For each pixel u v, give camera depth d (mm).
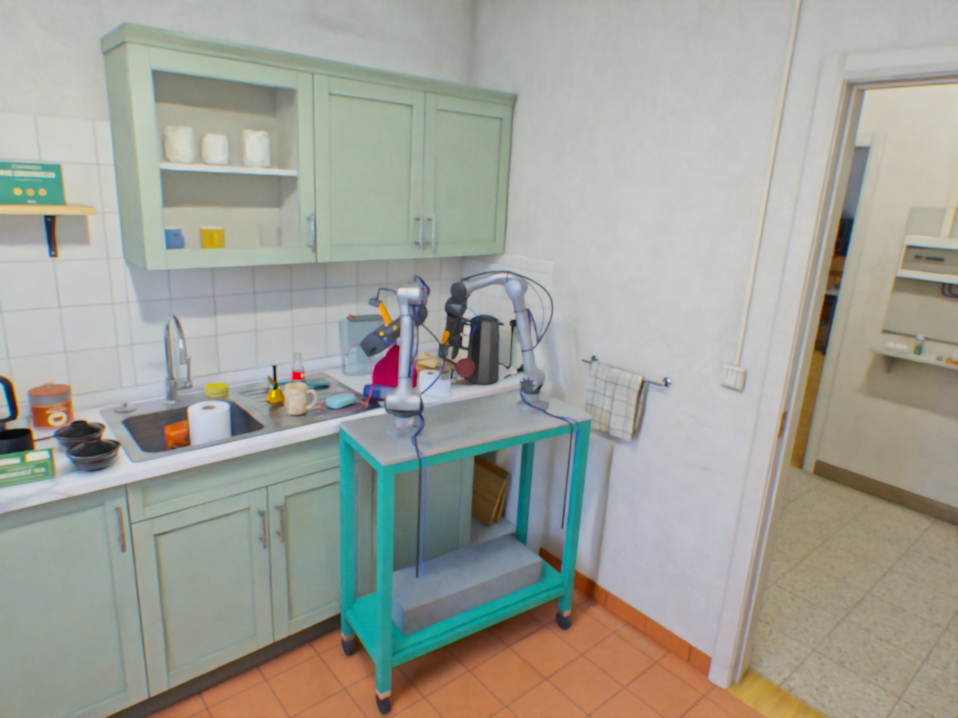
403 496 2422
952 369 3404
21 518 1581
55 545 1655
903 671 2366
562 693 2178
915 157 3404
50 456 1685
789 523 3404
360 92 2191
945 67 1520
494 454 3033
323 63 2064
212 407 2032
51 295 1991
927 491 3572
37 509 1600
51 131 1893
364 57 2494
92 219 2015
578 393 2602
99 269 2061
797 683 2280
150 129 1798
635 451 2414
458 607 2215
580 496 2337
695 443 2206
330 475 2167
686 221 2118
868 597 2800
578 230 2485
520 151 2672
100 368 2132
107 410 2107
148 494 1782
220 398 2273
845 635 2546
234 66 1905
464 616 2216
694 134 2054
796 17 1761
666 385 2260
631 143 2244
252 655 2208
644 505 2416
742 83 1912
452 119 2479
